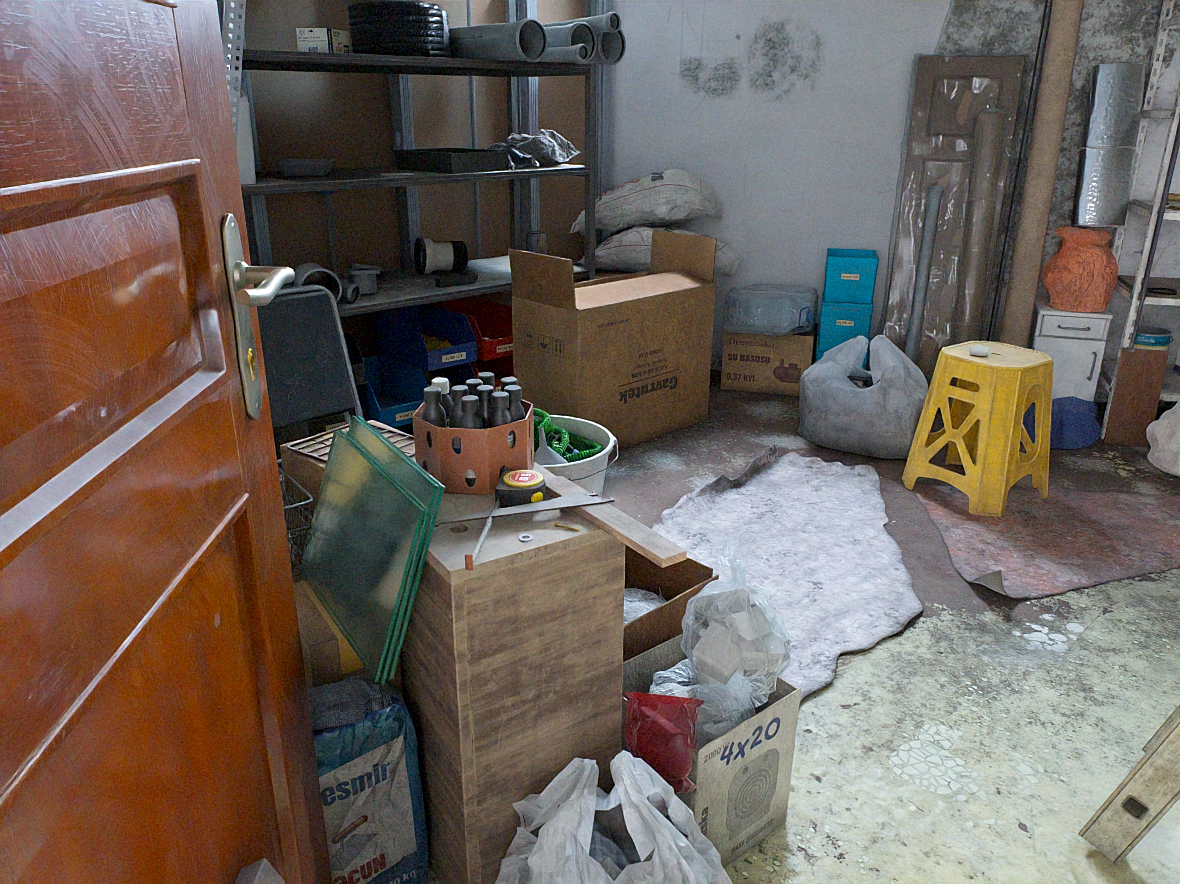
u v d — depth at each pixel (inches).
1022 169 136.91
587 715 52.75
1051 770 66.97
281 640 40.81
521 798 51.90
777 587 91.84
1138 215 138.56
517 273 121.31
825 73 144.30
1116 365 130.43
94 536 24.72
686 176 144.88
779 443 131.01
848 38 141.63
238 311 35.13
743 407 146.41
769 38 144.93
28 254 22.26
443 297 118.63
